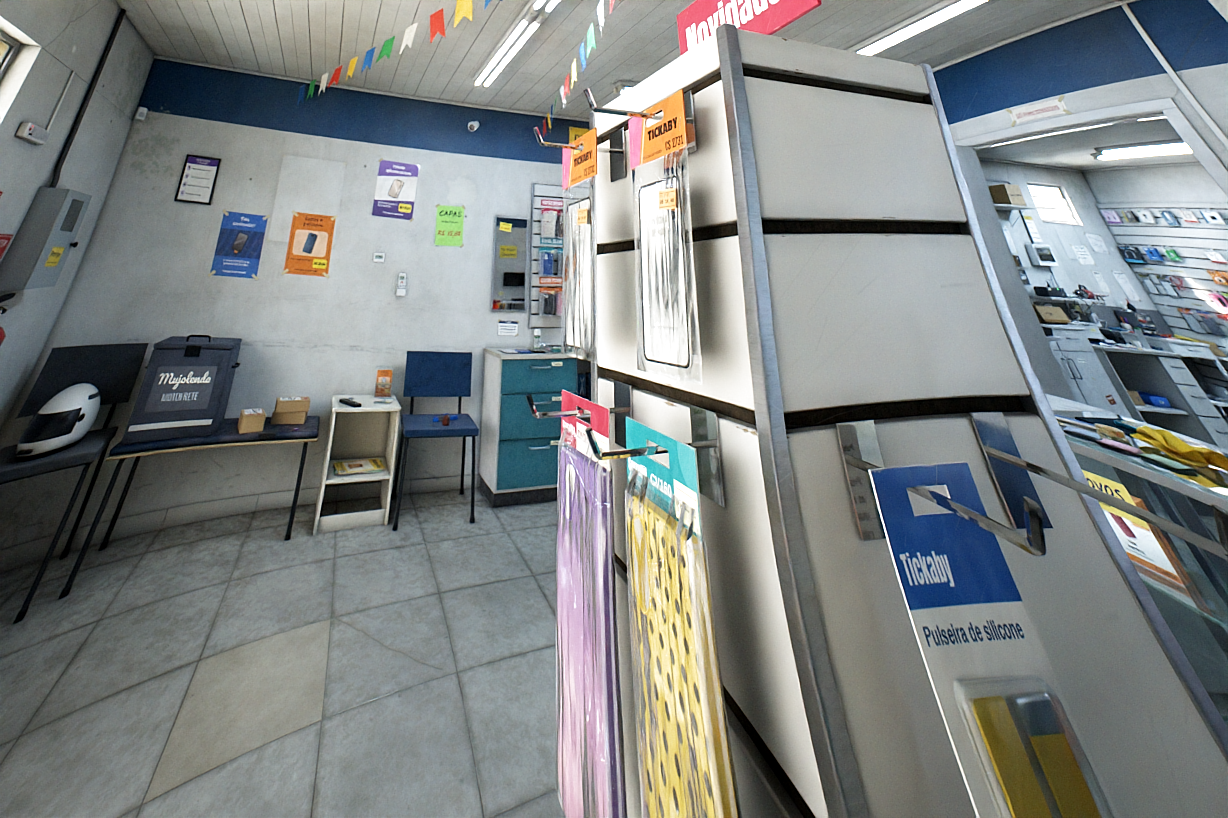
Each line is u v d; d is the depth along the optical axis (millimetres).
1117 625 329
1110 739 302
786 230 380
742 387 332
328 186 3874
